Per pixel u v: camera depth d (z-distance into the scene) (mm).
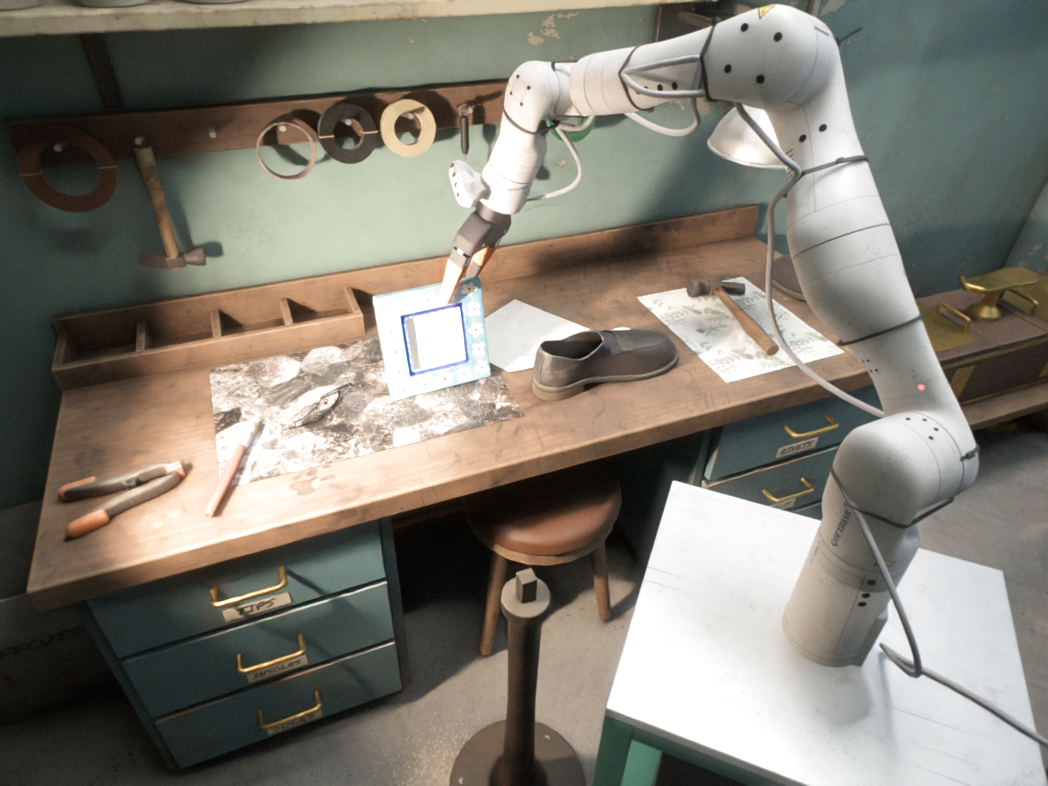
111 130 1099
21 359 1271
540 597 939
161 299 1301
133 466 1055
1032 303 1863
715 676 816
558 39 1297
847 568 737
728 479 1363
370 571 1127
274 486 1026
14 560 1439
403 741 1352
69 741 1348
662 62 744
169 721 1154
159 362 1228
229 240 1284
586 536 1254
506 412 1166
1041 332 1756
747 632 863
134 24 887
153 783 1290
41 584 887
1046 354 1816
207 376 1235
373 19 981
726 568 939
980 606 900
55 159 1094
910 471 639
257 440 1102
